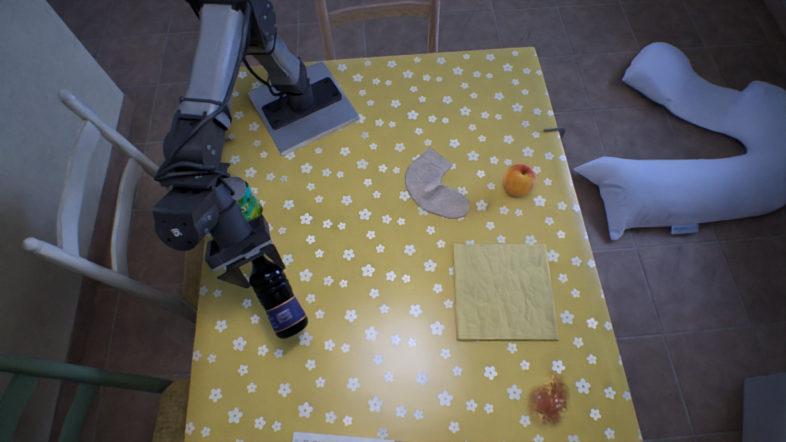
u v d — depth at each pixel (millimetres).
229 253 684
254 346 879
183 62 2184
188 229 590
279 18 2299
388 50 2195
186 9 2339
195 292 1235
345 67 1175
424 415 823
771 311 1635
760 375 1543
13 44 1398
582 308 901
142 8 2349
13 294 1331
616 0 2321
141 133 2011
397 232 976
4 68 1357
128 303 1685
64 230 889
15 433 1295
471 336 876
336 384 848
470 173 1035
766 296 1659
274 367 862
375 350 873
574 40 2207
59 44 1609
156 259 1757
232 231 679
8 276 1318
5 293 1303
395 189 1021
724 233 1767
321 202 1010
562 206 997
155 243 1785
